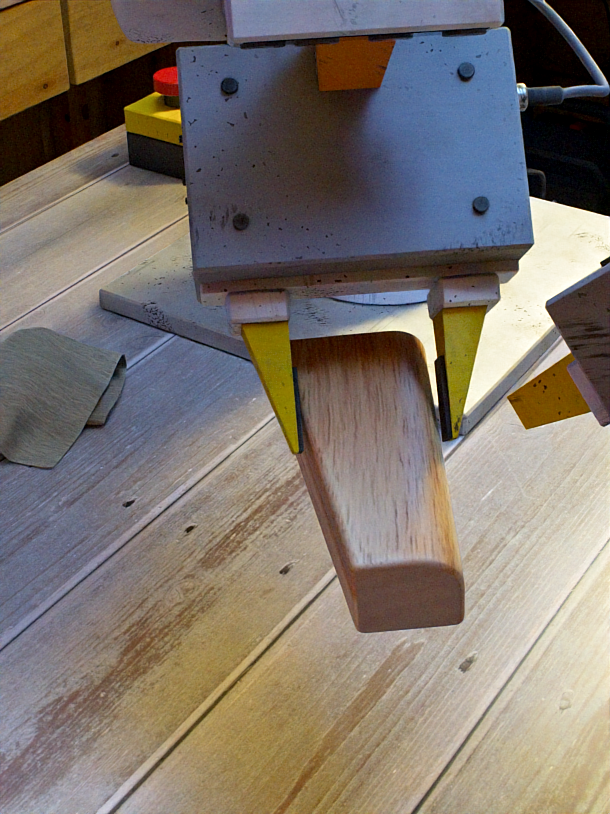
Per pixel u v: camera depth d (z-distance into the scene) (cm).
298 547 72.3
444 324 49.6
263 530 73.6
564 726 61.4
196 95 48.0
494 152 48.4
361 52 45.7
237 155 47.9
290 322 89.2
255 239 47.6
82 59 168.4
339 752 60.3
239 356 88.7
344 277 49.6
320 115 48.2
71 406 81.5
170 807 57.8
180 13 51.7
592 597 68.6
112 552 72.2
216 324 89.1
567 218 101.6
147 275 95.0
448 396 49.8
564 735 60.9
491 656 65.2
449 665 64.8
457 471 77.8
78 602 68.9
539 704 62.5
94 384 83.3
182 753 60.4
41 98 164.4
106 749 60.6
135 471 78.3
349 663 65.0
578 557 71.2
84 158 116.5
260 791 58.5
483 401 81.4
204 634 66.8
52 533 73.6
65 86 167.4
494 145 48.5
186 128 47.9
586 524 73.5
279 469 78.2
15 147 237.7
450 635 66.5
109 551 72.3
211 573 70.7
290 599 68.9
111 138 120.1
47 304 95.0
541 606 68.1
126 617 67.9
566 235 99.2
